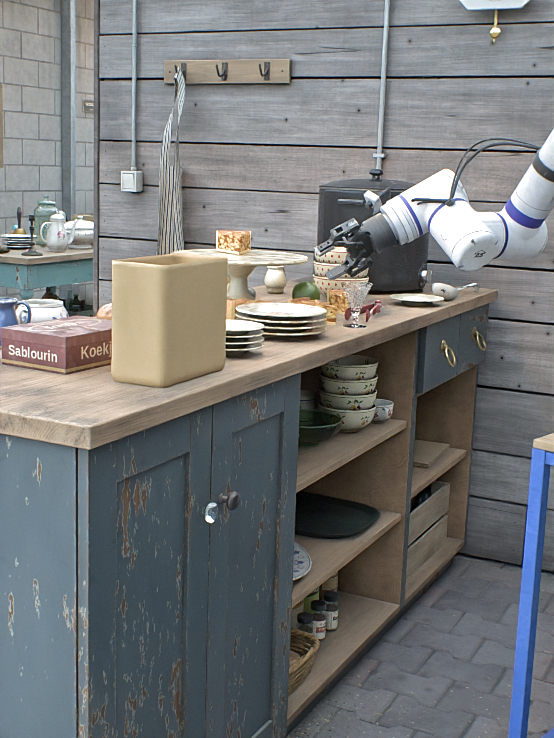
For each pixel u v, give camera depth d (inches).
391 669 107.69
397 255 118.57
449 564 135.74
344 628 107.85
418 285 121.69
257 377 73.90
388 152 135.56
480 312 126.17
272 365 75.90
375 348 110.79
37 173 328.33
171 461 66.95
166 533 67.44
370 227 87.55
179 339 67.63
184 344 68.27
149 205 153.43
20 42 314.69
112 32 151.73
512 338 131.88
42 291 337.13
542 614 122.37
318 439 101.69
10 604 62.63
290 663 95.87
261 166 144.16
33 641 62.25
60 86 333.30
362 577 115.73
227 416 72.27
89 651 60.67
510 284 130.97
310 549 101.00
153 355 66.39
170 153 150.42
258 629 81.52
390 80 133.97
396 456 111.62
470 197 131.60
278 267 116.31
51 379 68.33
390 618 111.73
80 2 337.21
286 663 86.37
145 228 154.37
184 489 68.83
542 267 128.90
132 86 150.54
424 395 134.28
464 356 122.28
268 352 80.79
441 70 130.70
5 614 62.95
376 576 114.93
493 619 120.56
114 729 64.05
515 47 126.20
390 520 110.09
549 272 128.61
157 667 68.41
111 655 62.79
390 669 107.68
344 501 114.13
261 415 76.94
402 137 134.41
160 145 150.97
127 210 155.32
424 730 96.40
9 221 319.48
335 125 138.32
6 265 208.71
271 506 81.01
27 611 62.09
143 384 67.25
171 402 64.01
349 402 102.13
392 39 132.93
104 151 155.52
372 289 119.12
